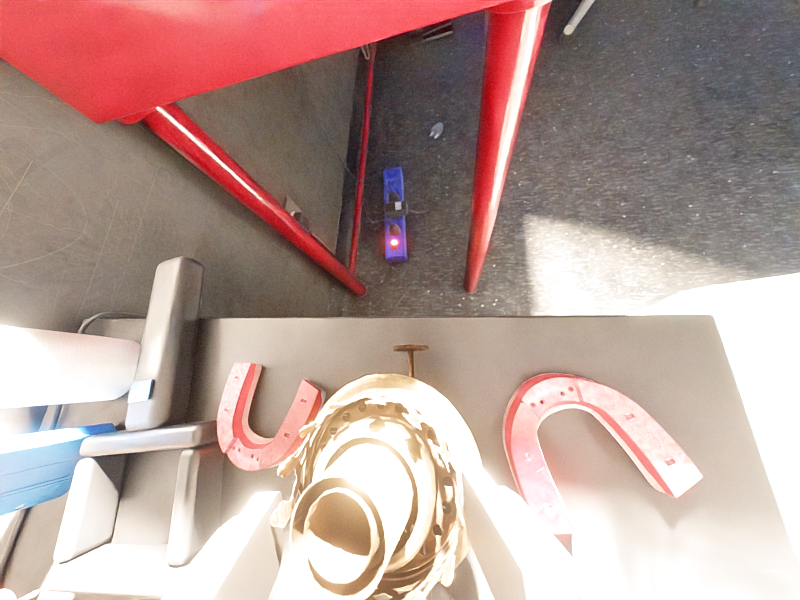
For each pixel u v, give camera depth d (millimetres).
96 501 149
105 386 169
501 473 115
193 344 176
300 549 59
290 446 131
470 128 881
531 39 170
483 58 876
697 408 105
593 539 101
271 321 172
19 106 204
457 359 134
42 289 213
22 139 205
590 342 121
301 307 575
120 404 183
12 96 201
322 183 689
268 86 492
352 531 71
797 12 713
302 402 138
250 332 173
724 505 95
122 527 154
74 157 234
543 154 781
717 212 616
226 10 150
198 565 59
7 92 199
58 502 172
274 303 489
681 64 754
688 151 676
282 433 135
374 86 1075
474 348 134
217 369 171
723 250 590
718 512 95
